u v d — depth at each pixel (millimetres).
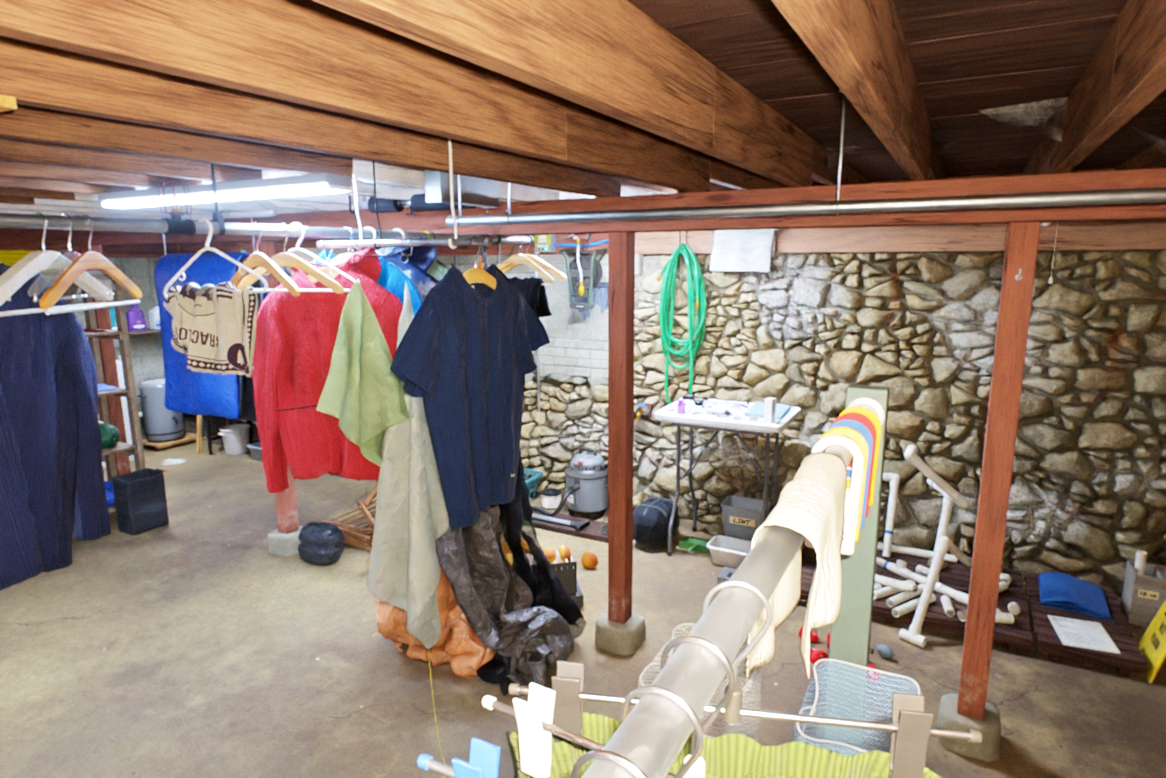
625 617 3287
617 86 1202
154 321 7154
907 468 4200
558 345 5253
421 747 2638
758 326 4582
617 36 1186
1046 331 3786
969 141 2720
